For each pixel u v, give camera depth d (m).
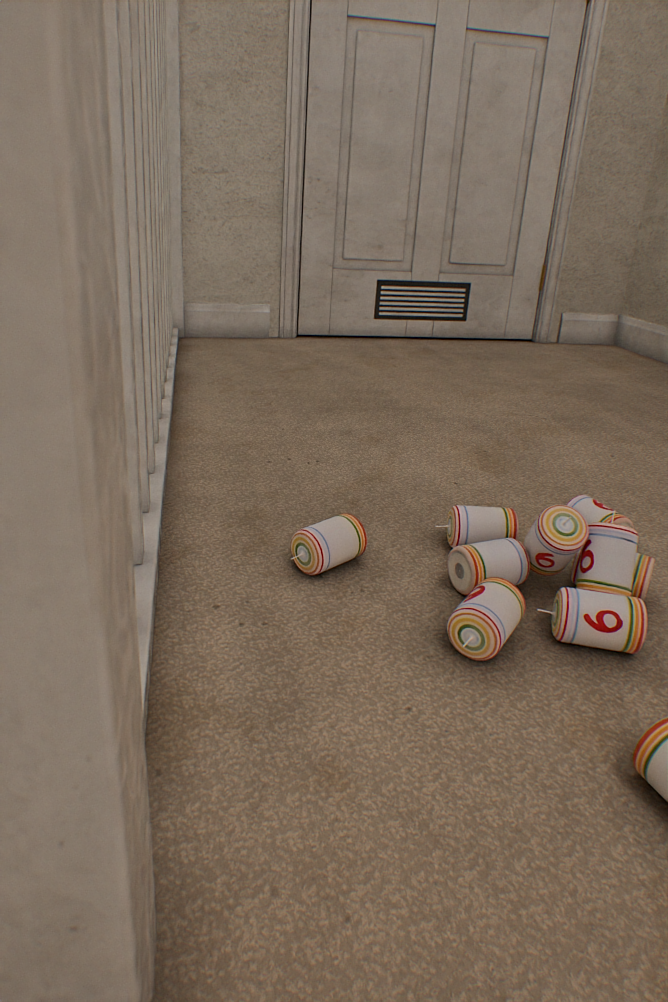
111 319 0.219
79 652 0.195
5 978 0.242
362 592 0.713
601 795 0.473
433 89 1.850
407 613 0.680
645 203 2.066
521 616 0.637
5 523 0.176
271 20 1.724
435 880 0.407
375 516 0.890
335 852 0.422
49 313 0.159
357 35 1.772
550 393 1.557
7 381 0.163
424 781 0.479
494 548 0.710
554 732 0.530
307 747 0.504
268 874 0.406
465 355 1.921
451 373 1.698
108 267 0.213
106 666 0.200
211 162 1.828
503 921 0.385
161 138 1.301
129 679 0.256
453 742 0.516
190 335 1.979
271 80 1.776
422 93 1.857
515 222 2.037
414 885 0.403
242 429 1.202
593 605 0.618
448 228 2.010
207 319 1.970
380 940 0.371
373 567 0.764
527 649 0.632
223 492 0.939
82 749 0.208
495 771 0.490
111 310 0.220
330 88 1.807
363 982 0.350
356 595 0.707
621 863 0.423
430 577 0.749
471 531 0.785
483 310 2.117
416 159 1.921
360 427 1.245
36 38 0.138
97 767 0.212
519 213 2.028
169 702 0.542
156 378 0.996
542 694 0.572
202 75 1.745
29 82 0.140
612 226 2.084
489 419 1.335
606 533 0.667
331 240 1.959
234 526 0.843
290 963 0.358
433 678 0.586
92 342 0.177
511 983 0.353
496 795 0.470
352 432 1.216
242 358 1.742
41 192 0.149
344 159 1.889
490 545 0.714
